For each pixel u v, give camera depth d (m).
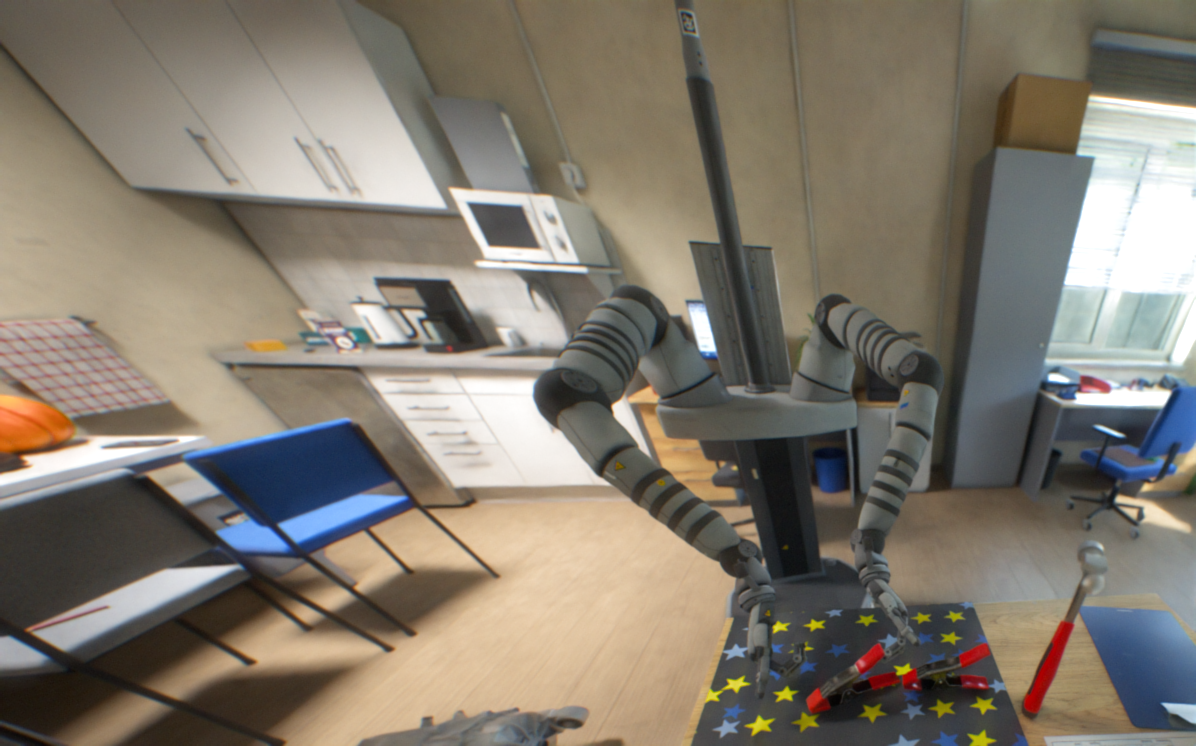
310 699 1.393
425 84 1.765
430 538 2.240
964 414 2.703
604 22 1.737
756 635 0.624
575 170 1.977
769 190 2.147
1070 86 1.820
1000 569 2.227
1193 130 2.184
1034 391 2.662
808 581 1.652
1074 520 2.752
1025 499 3.000
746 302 0.945
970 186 2.241
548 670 1.536
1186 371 3.110
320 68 1.550
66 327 1.496
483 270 2.201
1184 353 3.044
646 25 1.756
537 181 2.017
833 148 2.075
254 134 1.632
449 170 1.853
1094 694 0.689
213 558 1.395
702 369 0.919
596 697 1.448
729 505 2.698
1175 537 2.614
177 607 1.129
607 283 2.263
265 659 1.523
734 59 1.847
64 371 1.487
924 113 2.036
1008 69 1.976
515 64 1.778
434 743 1.029
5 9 1.391
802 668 0.707
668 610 1.840
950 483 3.136
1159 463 2.419
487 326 2.364
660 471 0.624
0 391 1.405
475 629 1.694
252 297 2.012
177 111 1.572
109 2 1.408
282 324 2.114
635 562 2.136
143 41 1.465
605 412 0.608
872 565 0.724
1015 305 2.314
